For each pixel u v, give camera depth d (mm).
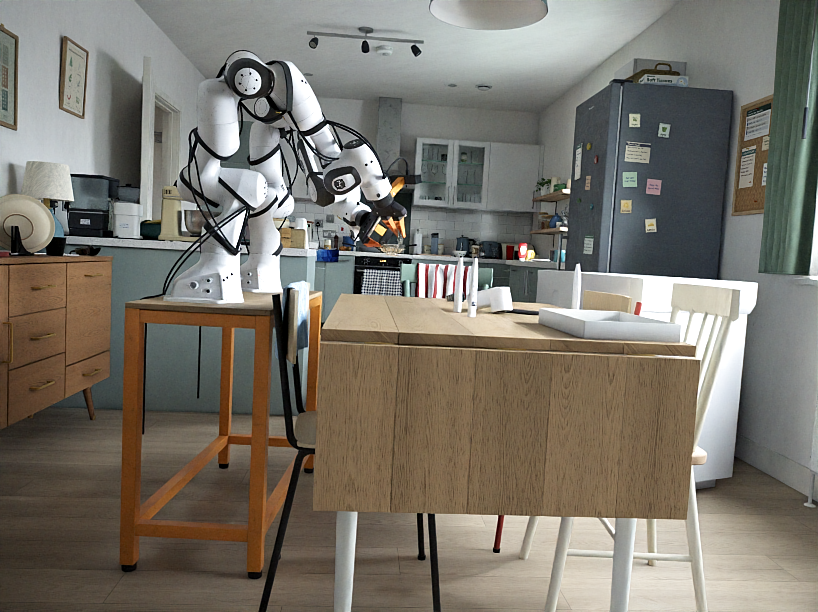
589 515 1459
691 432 1461
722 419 2780
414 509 1428
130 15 4771
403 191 7639
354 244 7716
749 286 2731
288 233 3656
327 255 7090
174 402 3685
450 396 1415
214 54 6097
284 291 1679
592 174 3734
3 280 2427
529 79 6355
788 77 2887
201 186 1873
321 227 7673
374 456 1413
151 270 3620
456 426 1421
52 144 3693
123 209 3639
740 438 3373
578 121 4032
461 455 1427
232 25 5263
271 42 5645
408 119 7660
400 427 1412
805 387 2925
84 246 3354
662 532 2378
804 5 2771
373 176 2044
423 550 2056
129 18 4755
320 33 5138
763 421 3215
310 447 1631
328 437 1402
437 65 6057
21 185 3384
